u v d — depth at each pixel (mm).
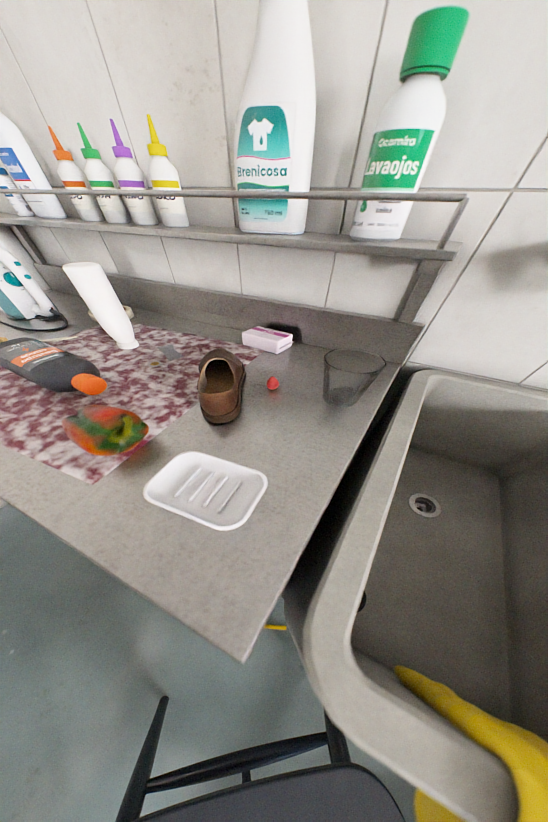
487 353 443
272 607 202
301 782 365
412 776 143
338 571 222
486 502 560
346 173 342
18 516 1064
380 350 505
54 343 554
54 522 251
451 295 399
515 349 419
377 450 340
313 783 364
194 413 382
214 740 632
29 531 1017
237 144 308
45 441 333
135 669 725
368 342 503
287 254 457
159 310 702
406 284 414
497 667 359
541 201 291
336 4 251
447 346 462
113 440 293
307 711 671
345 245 315
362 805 352
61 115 438
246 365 496
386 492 284
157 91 359
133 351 532
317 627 193
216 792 361
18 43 385
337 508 424
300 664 738
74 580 890
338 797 356
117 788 579
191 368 482
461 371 488
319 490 284
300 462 314
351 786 363
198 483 283
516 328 396
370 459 360
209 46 307
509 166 281
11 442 330
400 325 450
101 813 555
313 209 389
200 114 359
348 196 281
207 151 389
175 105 363
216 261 529
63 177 449
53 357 404
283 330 571
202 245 515
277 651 759
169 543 238
